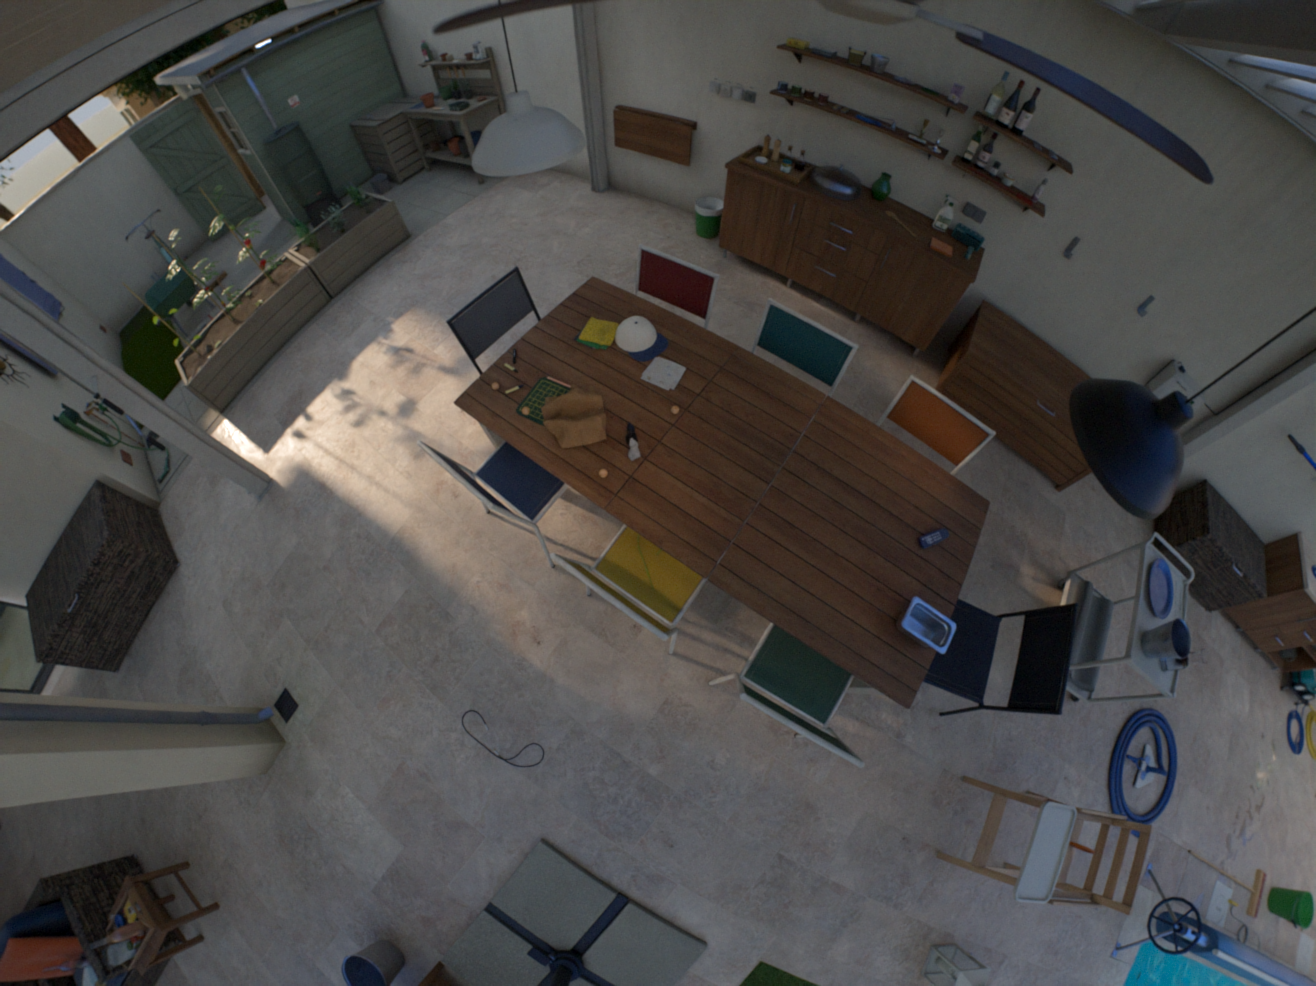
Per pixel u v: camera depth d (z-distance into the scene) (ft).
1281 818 4.469
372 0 8.028
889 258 7.934
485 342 6.974
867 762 6.345
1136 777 5.677
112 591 5.540
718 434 5.814
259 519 7.765
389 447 8.480
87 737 2.445
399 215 10.692
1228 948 2.751
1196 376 5.621
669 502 5.480
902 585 5.055
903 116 6.304
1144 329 6.011
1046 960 4.379
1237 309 4.143
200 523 7.664
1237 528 6.055
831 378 6.739
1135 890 2.774
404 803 5.869
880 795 6.112
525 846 5.751
